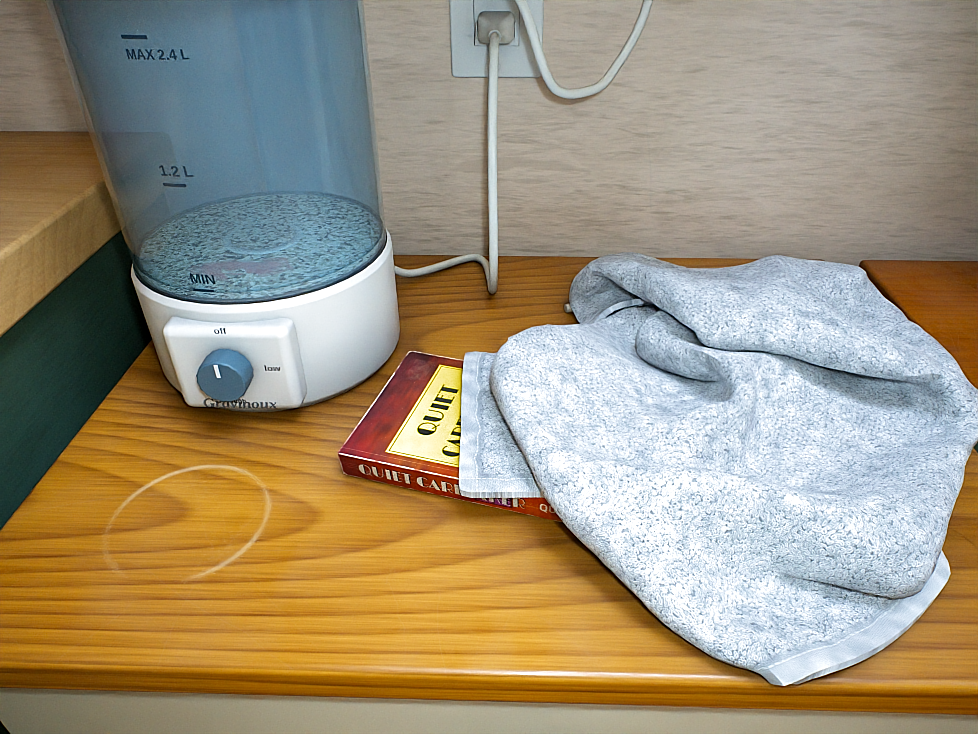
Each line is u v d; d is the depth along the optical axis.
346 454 0.375
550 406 0.372
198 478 0.386
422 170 0.594
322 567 0.336
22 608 0.318
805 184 0.591
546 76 0.459
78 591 0.326
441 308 0.538
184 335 0.389
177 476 0.388
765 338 0.395
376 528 0.356
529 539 0.350
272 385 0.406
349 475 0.388
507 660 0.296
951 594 0.323
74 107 0.572
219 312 0.387
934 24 0.518
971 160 0.575
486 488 0.348
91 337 0.491
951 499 0.320
